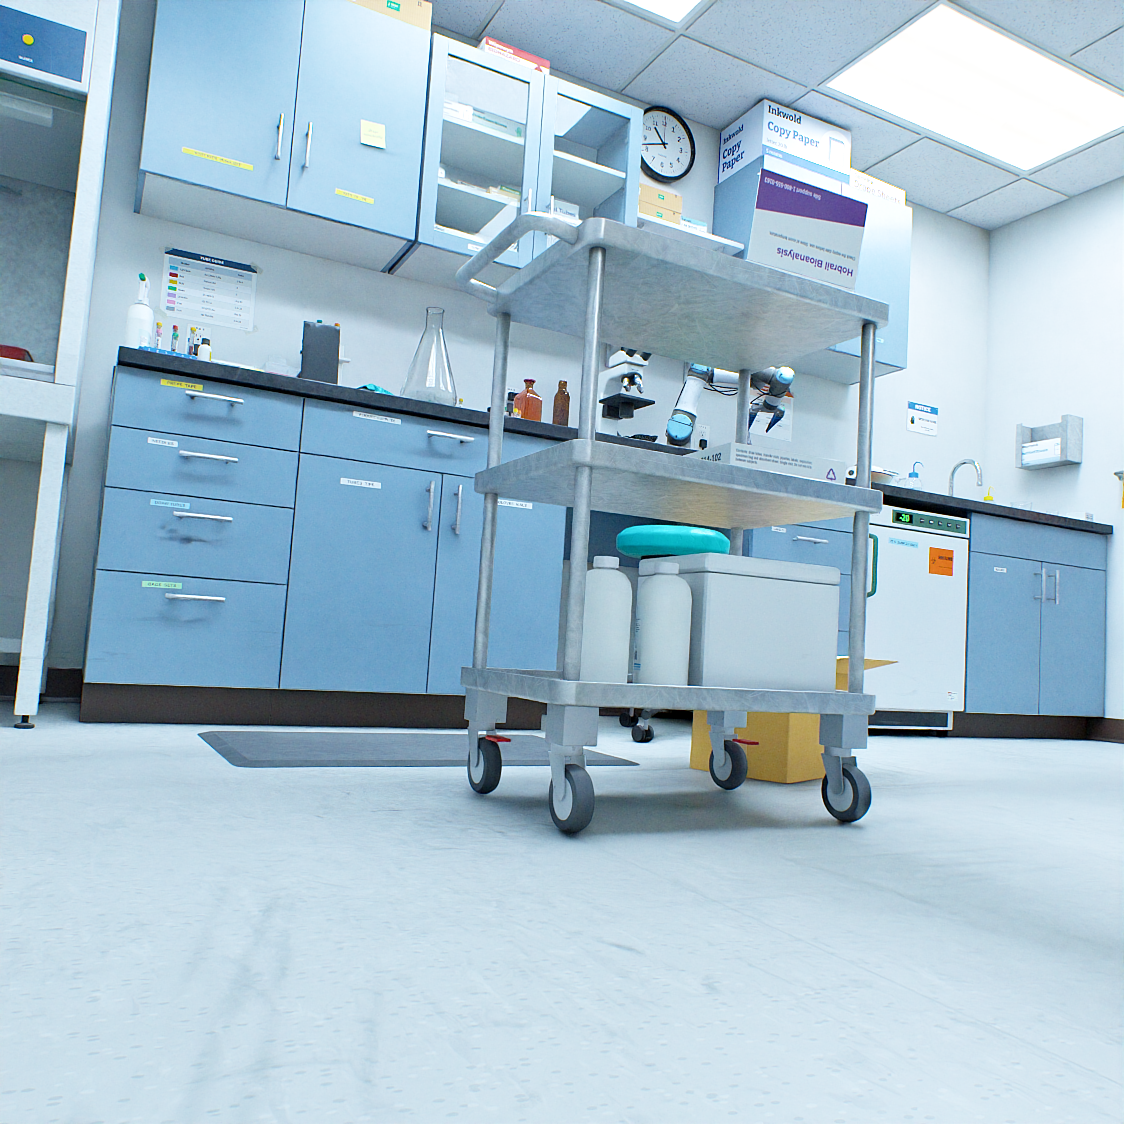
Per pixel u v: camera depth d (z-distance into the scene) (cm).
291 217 286.2
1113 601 396.4
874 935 92.6
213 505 236.7
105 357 284.6
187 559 233.3
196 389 236.0
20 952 73.3
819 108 373.5
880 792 195.1
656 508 170.7
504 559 272.4
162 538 230.9
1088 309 419.0
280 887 96.1
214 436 237.5
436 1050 60.7
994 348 461.3
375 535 255.3
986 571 365.1
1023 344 446.9
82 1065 55.7
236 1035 61.1
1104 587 397.9
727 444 150.4
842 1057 63.7
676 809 158.3
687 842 131.7
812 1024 69.1
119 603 225.9
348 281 319.9
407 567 259.0
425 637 260.4
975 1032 69.6
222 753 188.4
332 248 307.6
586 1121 52.9
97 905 86.3
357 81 291.2
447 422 266.2
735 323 165.6
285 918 86.0
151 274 291.6
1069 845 148.4
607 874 110.3
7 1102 51.0
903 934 93.6
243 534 239.6
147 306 259.3
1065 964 87.3
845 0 311.4
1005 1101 58.7
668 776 198.8
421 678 259.4
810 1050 64.5
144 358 228.6
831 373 407.3
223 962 73.9
